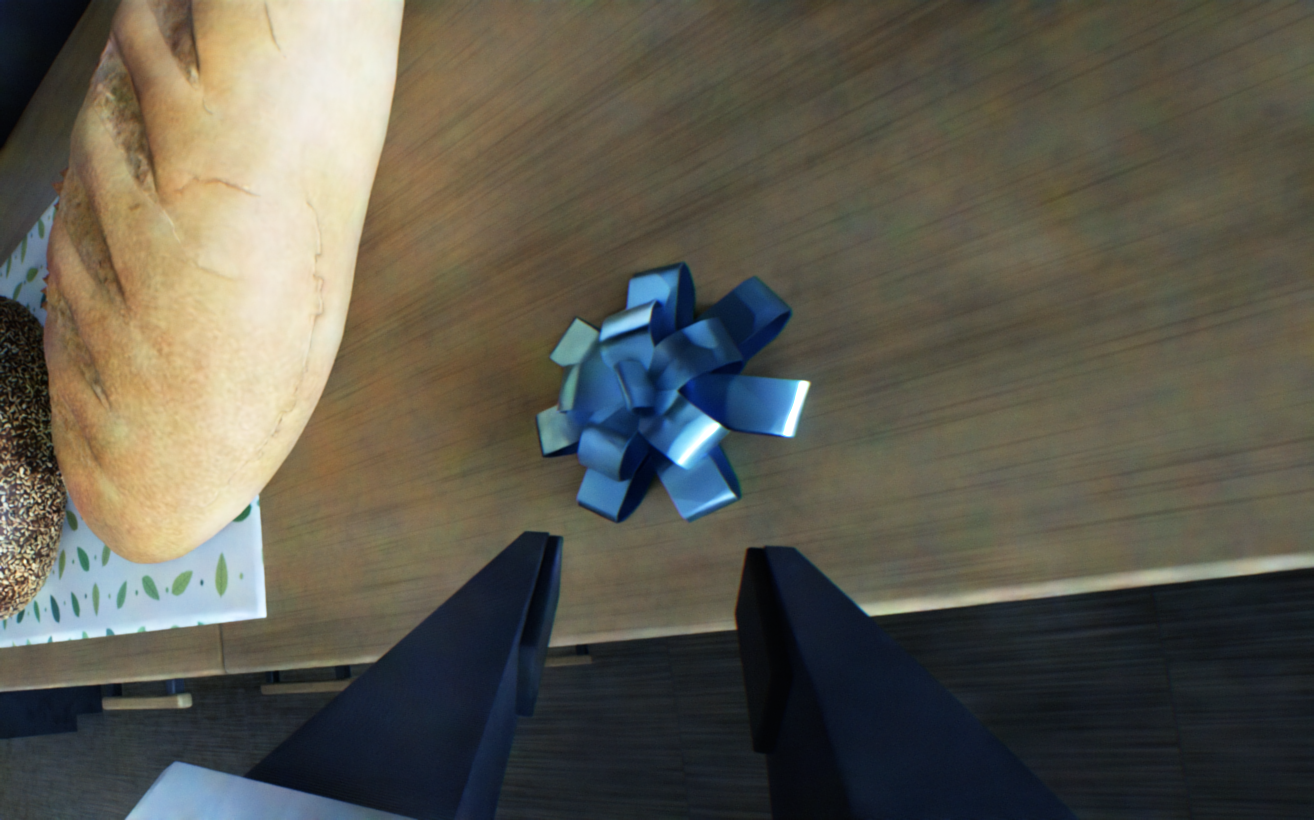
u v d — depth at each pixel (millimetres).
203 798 60
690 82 181
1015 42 128
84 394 296
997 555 134
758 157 169
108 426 285
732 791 912
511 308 226
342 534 286
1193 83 108
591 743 1071
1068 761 650
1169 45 110
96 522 326
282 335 247
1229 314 107
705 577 181
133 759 2168
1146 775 602
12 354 448
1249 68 103
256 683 1711
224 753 1809
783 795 72
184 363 254
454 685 76
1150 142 113
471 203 237
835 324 157
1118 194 117
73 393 301
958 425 139
